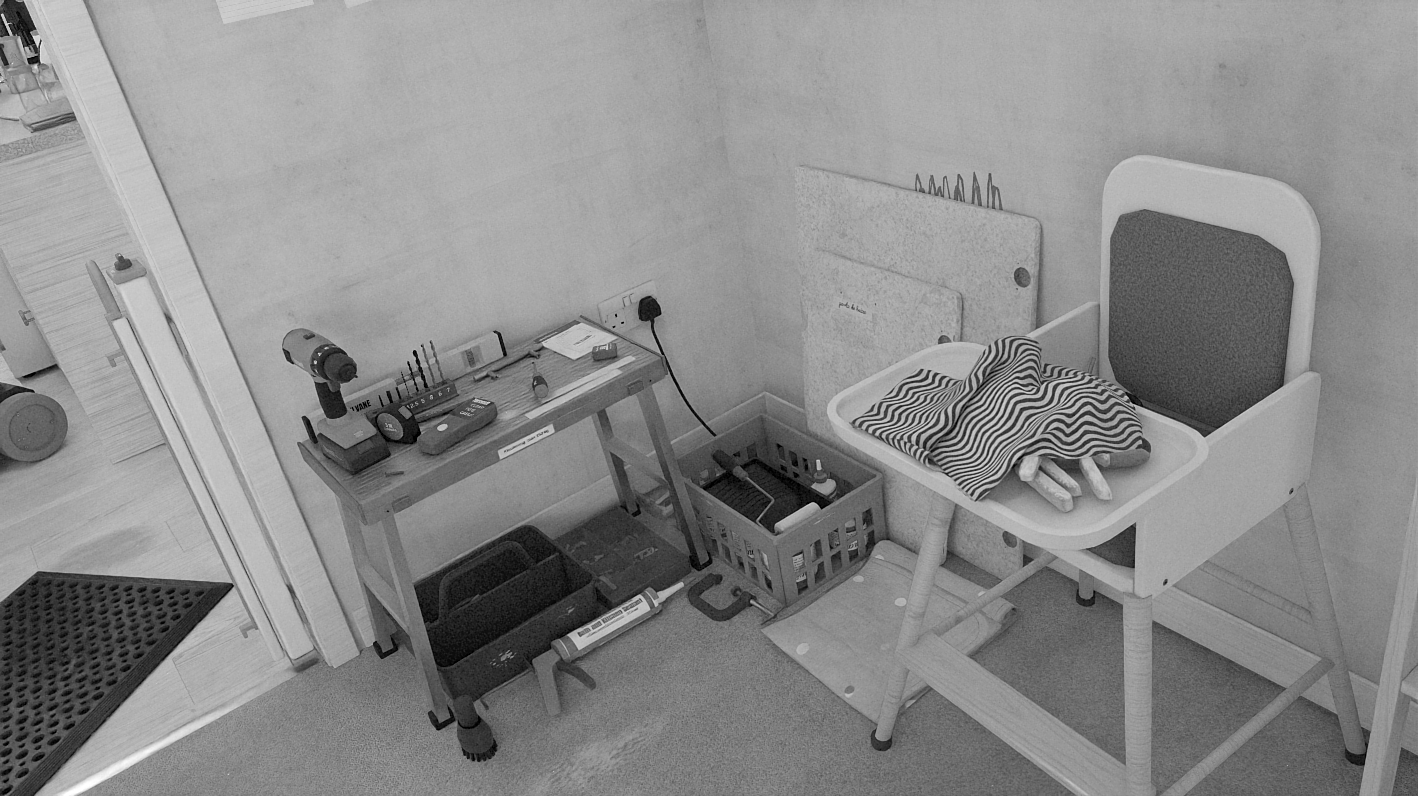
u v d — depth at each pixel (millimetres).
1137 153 1597
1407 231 1342
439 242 2082
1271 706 1502
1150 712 1337
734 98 2313
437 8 1943
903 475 2191
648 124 2276
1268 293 1346
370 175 1964
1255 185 1316
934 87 1856
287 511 2052
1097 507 1175
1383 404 1459
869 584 2160
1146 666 1316
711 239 2467
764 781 1797
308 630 2258
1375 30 1277
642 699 2003
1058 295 1829
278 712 2133
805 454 2385
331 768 1981
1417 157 1298
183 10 1710
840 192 2132
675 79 2282
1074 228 1745
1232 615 1814
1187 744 1724
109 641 2390
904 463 1284
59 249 2901
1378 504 1525
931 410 1343
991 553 2117
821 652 2006
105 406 3088
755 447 2575
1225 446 1282
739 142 2365
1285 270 1320
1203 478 1279
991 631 1977
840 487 2323
